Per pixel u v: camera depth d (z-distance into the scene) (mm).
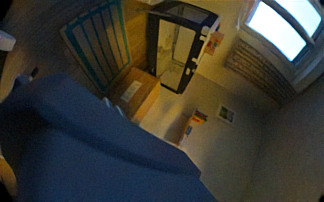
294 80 971
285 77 1102
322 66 379
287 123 1129
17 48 177
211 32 814
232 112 1852
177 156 61
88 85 956
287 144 951
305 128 696
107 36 849
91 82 978
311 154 418
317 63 448
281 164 876
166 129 1655
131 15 937
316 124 496
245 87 1781
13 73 206
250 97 1867
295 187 399
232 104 1948
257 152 1567
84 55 738
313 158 355
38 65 387
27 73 320
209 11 1093
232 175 1391
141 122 1663
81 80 842
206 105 1885
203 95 1964
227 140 1648
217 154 1541
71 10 401
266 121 1745
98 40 786
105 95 1300
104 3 585
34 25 221
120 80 1452
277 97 1305
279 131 1257
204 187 52
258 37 1060
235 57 1324
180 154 70
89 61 823
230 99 1991
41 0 156
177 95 1913
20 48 200
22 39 187
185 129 1466
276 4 535
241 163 1480
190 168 58
